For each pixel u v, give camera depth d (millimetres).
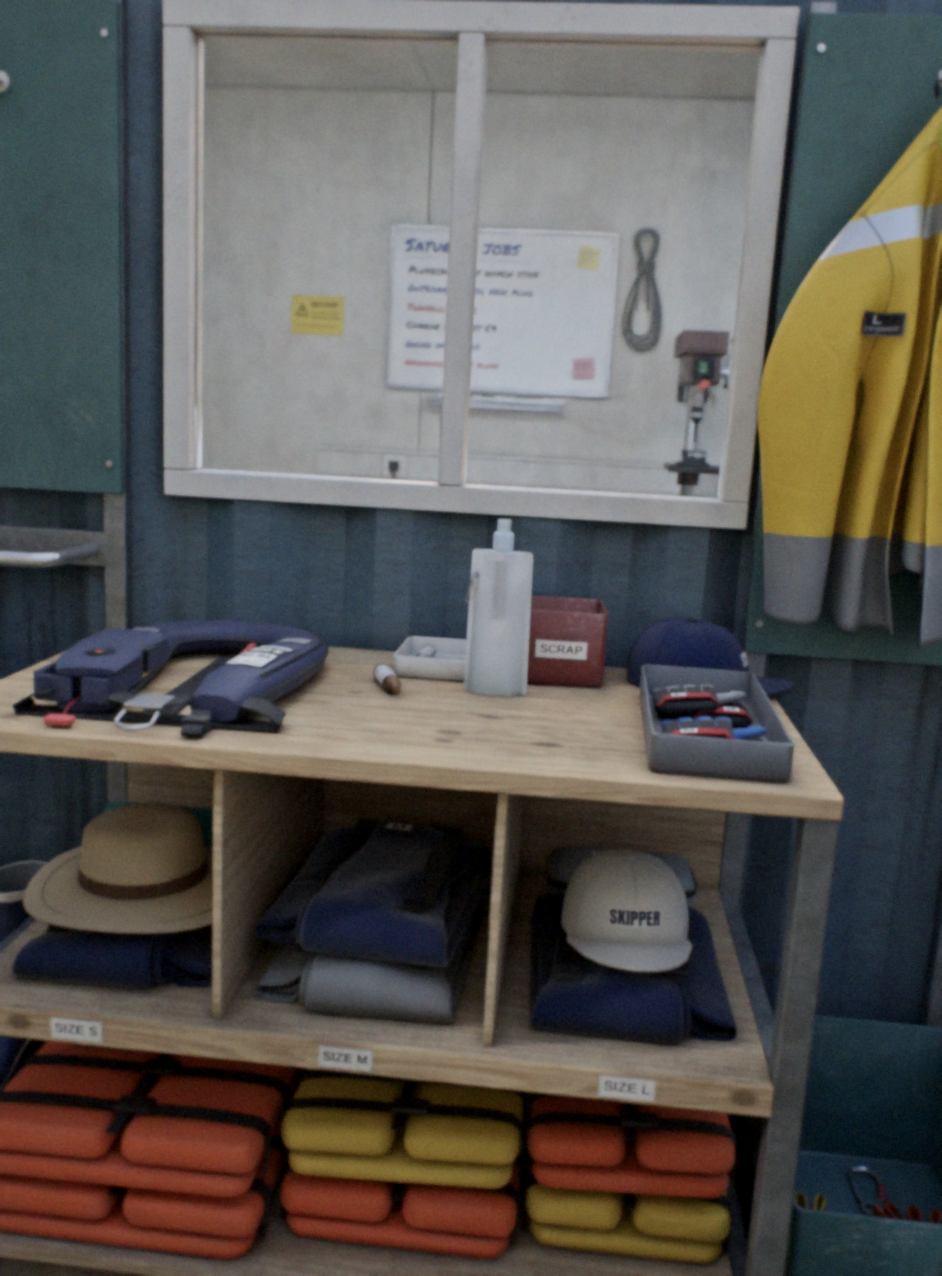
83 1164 1554
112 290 1876
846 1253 1481
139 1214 1558
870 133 1713
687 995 1520
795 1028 1385
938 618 1699
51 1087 1635
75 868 1696
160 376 1970
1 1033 1492
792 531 1707
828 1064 1984
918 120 1703
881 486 1749
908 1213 1839
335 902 1503
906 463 1799
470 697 1694
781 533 1717
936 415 1639
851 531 1727
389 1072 1444
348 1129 1581
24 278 1888
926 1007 1999
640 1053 1457
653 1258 1606
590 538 1955
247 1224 1549
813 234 1749
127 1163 1556
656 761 1370
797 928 1359
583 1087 1421
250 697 1483
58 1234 1578
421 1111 1599
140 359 1952
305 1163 1592
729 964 1711
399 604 1979
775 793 1323
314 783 1951
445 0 1789
